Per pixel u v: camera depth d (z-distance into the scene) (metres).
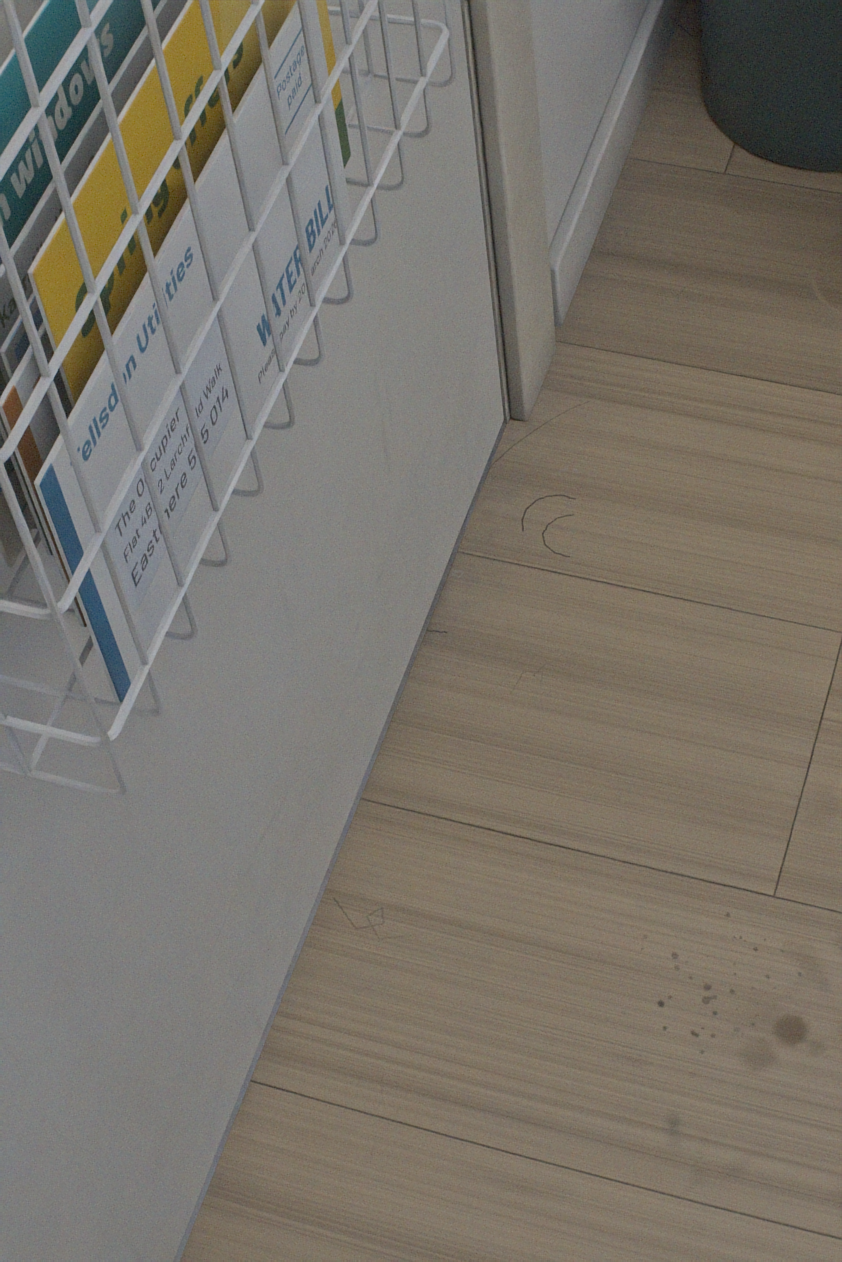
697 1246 1.136
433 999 1.235
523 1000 1.230
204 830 1.060
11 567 0.798
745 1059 1.195
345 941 1.262
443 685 1.359
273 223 0.728
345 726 1.255
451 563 1.412
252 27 0.705
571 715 1.337
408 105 0.794
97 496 0.638
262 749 1.120
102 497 0.641
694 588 1.382
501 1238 1.149
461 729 1.339
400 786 1.319
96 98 0.710
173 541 0.702
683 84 1.657
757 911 1.247
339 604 1.196
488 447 1.440
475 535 1.424
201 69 0.673
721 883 1.260
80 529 0.631
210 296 0.689
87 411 0.619
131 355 0.640
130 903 0.984
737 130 1.597
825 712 1.320
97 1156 1.006
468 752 1.329
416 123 1.150
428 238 1.214
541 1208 1.157
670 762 1.310
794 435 1.446
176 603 0.673
